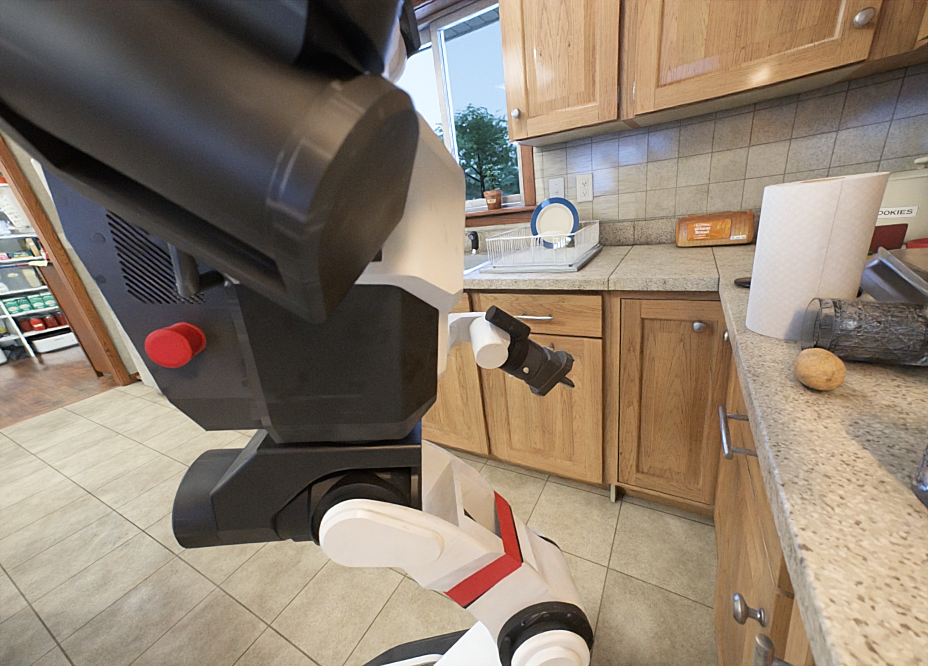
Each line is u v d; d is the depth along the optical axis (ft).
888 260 1.863
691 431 3.897
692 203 4.766
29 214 9.330
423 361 1.146
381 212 0.630
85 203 0.894
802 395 1.461
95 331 10.274
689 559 3.945
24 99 0.446
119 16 0.392
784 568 1.404
